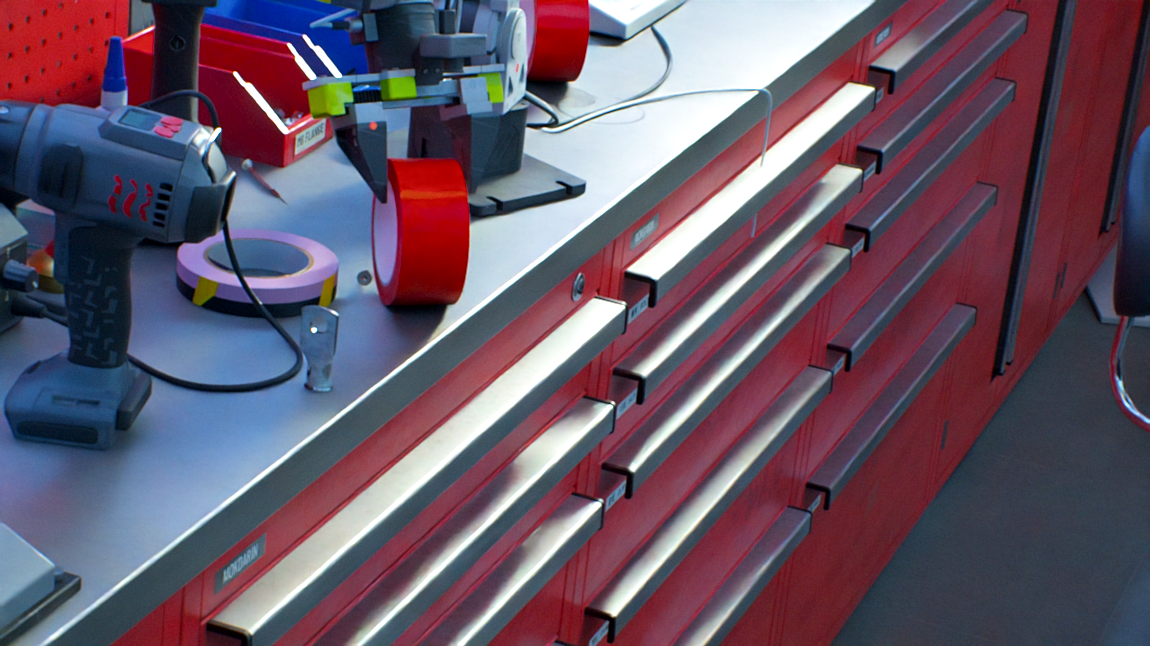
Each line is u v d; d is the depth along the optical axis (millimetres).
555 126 2592
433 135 2420
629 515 2711
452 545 2203
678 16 2975
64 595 1689
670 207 2600
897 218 3350
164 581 1774
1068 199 4639
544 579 2408
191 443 1910
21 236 2030
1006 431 4510
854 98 3057
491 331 2220
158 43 2229
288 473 1914
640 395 2549
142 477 1856
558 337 2363
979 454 4417
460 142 2166
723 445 2975
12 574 1655
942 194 3708
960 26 3421
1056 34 4196
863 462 3496
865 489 3696
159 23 2222
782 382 3148
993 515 4220
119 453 1885
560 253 2330
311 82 2103
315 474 1958
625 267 2520
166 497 1833
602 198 2439
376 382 2034
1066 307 4886
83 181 1819
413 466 2107
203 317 2110
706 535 2997
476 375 2224
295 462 1921
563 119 2624
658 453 2643
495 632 2318
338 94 2093
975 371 4231
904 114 3336
